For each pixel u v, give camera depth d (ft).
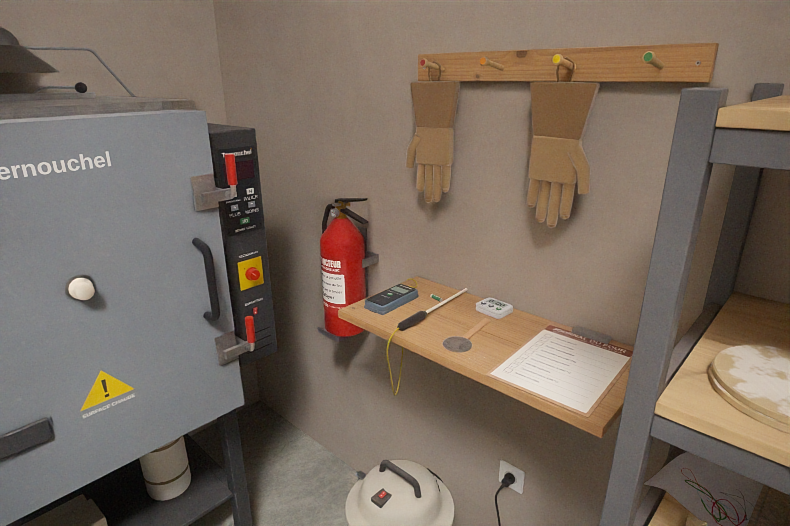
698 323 3.030
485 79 4.090
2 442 3.438
